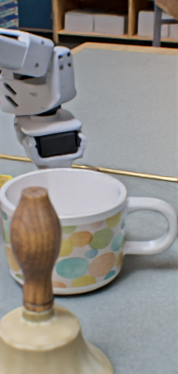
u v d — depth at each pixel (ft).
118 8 16.250
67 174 1.640
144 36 15.226
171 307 1.522
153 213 1.959
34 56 1.598
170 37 15.033
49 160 1.825
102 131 2.614
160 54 3.802
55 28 15.679
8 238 1.512
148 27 15.081
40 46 1.601
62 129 1.782
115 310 1.512
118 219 1.485
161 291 1.583
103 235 1.466
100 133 2.593
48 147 1.800
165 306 1.526
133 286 1.603
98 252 1.484
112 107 2.896
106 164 2.304
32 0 15.658
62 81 1.710
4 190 1.525
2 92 1.827
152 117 2.770
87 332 1.438
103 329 1.448
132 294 1.571
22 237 1.062
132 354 1.370
